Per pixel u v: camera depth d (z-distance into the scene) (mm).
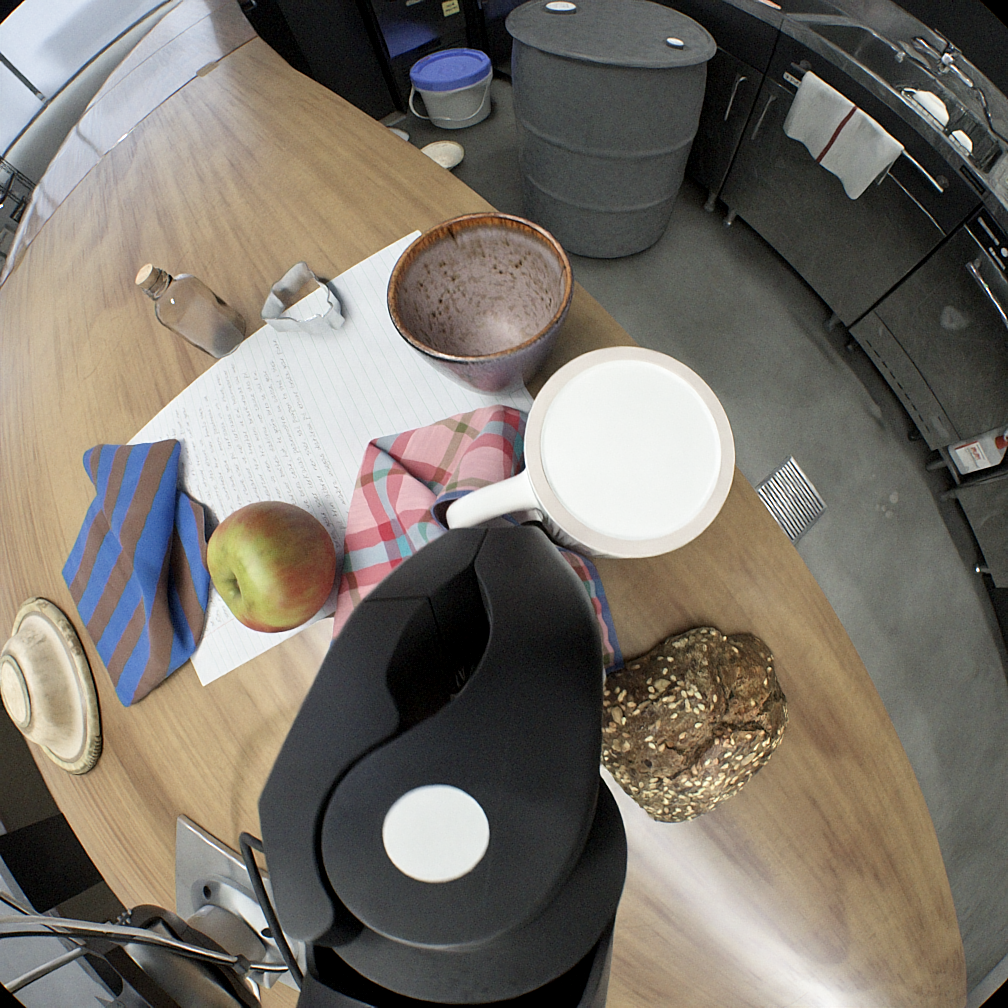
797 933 198
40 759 279
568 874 62
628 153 823
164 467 272
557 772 71
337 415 282
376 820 66
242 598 213
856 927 187
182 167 352
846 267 915
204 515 284
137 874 253
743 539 249
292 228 310
